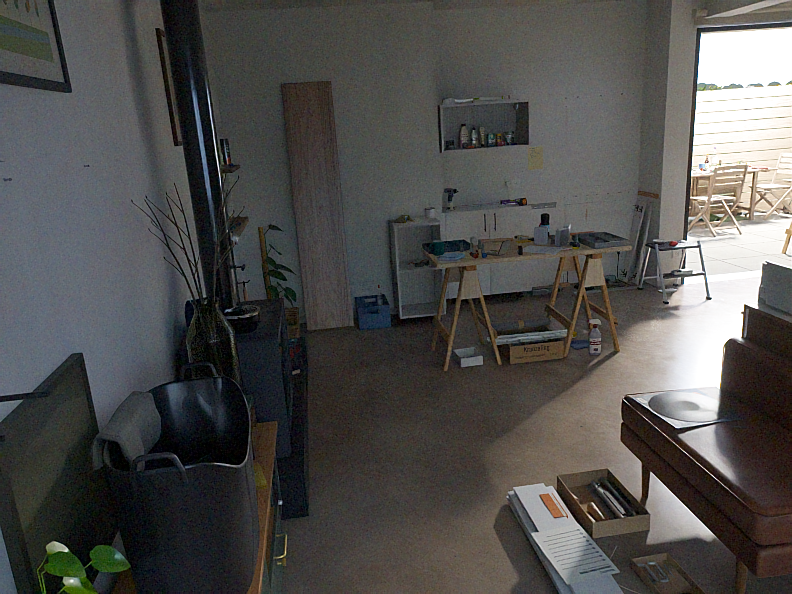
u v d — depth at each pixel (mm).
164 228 2865
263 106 5171
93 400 1820
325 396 4111
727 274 6323
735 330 4799
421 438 3486
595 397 3842
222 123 5163
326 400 4050
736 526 2129
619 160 6134
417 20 5158
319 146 5230
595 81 5903
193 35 2683
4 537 1276
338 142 5325
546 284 6372
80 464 1630
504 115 5843
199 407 1994
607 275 6347
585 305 4875
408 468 3195
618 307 5530
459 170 5948
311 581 2451
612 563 2331
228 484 1561
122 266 2205
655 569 2388
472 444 3387
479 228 5709
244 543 1661
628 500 2749
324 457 3356
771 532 1986
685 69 5564
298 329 4738
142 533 1504
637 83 5961
